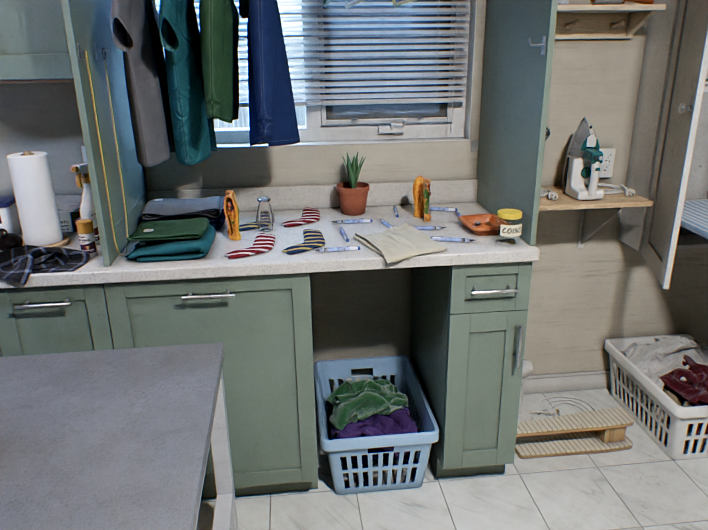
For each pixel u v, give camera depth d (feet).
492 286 6.348
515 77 6.428
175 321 6.071
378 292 8.327
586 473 7.452
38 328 5.931
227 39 5.659
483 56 7.417
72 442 4.339
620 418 7.848
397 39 7.368
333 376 8.445
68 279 5.691
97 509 3.710
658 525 6.649
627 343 8.935
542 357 8.985
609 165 8.004
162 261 5.949
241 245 6.392
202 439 4.354
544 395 9.096
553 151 7.940
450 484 7.295
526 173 6.263
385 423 7.362
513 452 7.073
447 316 6.463
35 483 3.937
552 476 7.408
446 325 6.526
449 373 6.612
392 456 6.954
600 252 8.513
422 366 7.892
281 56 6.100
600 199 7.385
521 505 6.952
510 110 6.619
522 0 6.140
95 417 4.627
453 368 6.597
